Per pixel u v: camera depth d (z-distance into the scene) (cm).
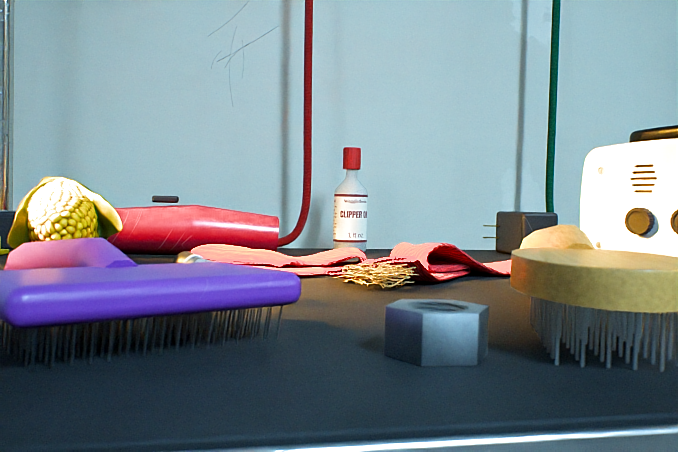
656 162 42.9
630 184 44.5
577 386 18.2
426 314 20.0
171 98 72.1
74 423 14.3
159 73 71.8
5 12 61.1
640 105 84.3
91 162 70.6
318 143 75.7
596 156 46.6
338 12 75.7
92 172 70.6
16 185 69.1
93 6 70.1
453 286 40.5
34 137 69.3
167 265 24.9
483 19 79.4
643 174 43.7
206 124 73.0
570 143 82.4
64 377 18.0
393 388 17.6
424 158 78.4
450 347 20.2
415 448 13.9
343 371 19.3
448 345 20.1
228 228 55.7
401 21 77.3
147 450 13.4
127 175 71.4
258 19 73.8
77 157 70.3
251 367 19.5
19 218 37.6
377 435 14.4
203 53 72.7
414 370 19.6
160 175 72.1
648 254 25.5
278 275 22.6
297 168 75.3
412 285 40.5
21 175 69.2
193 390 17.0
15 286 18.0
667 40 84.8
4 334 23.4
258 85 74.0
